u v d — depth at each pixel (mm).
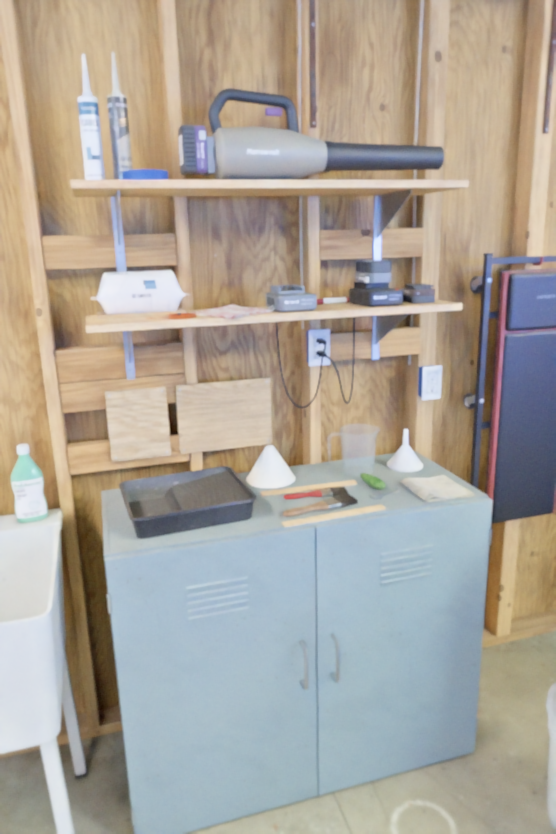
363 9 1871
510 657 2464
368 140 1972
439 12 1849
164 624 1572
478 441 2230
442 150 1794
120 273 1667
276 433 2129
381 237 1970
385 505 1743
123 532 1621
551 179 2190
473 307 2227
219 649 1636
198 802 1738
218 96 1595
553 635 2592
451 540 1765
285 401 2110
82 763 1948
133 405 1862
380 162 1745
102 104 1735
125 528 1644
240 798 1777
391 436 2261
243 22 1786
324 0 1833
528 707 2200
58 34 1665
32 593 1794
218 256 1928
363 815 1804
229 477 1839
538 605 2674
